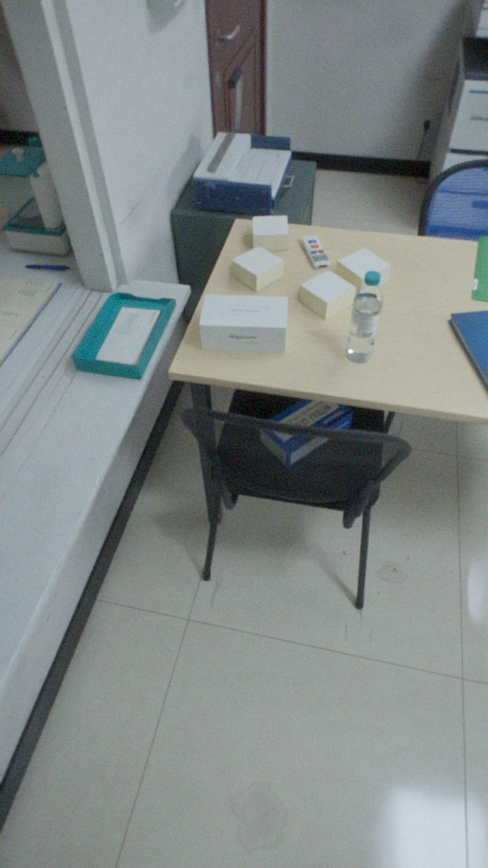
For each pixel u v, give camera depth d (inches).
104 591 68.36
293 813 53.46
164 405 82.70
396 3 110.04
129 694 60.68
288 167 76.48
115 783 55.38
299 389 49.22
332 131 130.70
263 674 61.68
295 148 135.51
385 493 76.53
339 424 58.53
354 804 53.80
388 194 129.14
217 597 67.52
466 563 69.61
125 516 73.23
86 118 49.95
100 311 57.31
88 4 46.41
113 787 55.17
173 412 87.06
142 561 70.82
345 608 66.27
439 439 82.37
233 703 59.85
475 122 98.96
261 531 73.19
